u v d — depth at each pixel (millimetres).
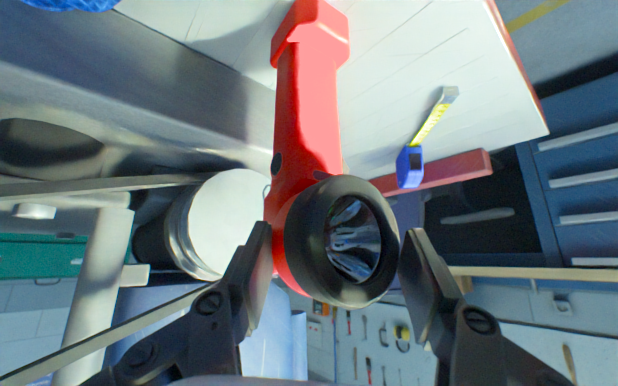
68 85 145
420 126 325
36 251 1642
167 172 264
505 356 73
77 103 159
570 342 1352
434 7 170
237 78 224
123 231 200
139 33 177
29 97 154
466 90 255
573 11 846
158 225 283
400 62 218
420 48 204
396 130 335
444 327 81
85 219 256
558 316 1419
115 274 192
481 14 176
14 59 132
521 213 1632
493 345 71
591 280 869
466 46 202
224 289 93
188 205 213
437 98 268
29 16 140
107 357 200
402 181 389
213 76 209
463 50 206
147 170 278
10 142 171
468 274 1156
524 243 1592
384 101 273
